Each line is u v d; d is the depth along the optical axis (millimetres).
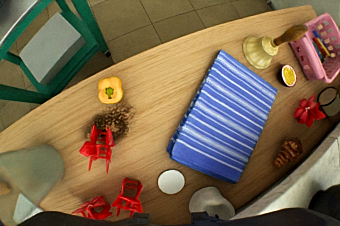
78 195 314
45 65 734
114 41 1108
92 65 1081
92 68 1081
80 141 319
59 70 830
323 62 417
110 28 1103
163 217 342
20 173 289
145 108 343
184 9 1193
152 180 341
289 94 402
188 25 1195
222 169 348
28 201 281
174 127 351
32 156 298
